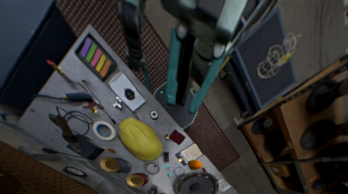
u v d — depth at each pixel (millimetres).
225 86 1122
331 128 886
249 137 1331
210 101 1170
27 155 375
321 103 841
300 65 1116
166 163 630
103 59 394
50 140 505
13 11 316
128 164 557
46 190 312
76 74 413
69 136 376
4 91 401
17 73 386
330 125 985
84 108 465
